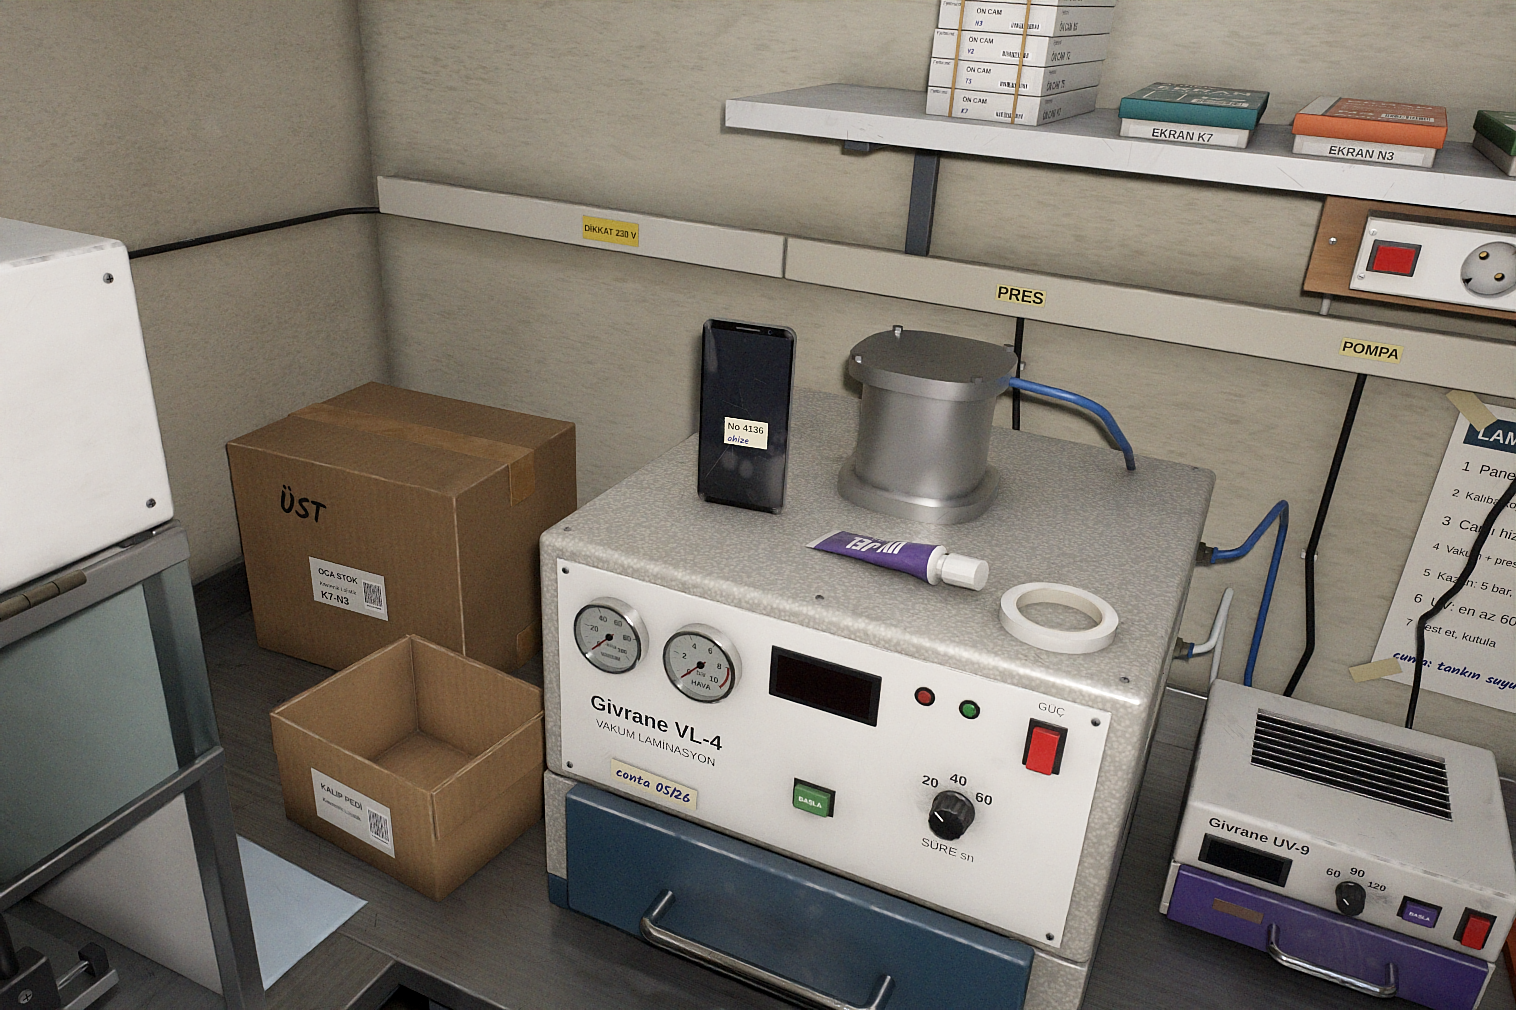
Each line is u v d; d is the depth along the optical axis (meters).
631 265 1.382
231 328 1.349
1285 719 1.107
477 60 1.369
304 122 1.378
